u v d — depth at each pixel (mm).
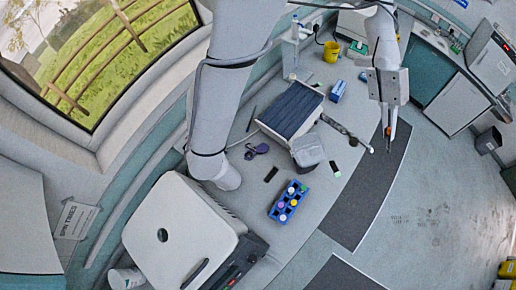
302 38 938
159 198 514
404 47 939
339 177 695
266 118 714
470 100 930
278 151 772
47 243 149
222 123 295
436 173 1378
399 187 1424
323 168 719
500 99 712
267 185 726
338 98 781
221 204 677
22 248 85
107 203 503
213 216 475
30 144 189
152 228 479
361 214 1407
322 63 931
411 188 1393
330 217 1446
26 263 77
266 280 588
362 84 846
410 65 1338
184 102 590
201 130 301
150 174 640
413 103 1711
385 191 1437
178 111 592
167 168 710
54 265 133
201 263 426
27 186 168
